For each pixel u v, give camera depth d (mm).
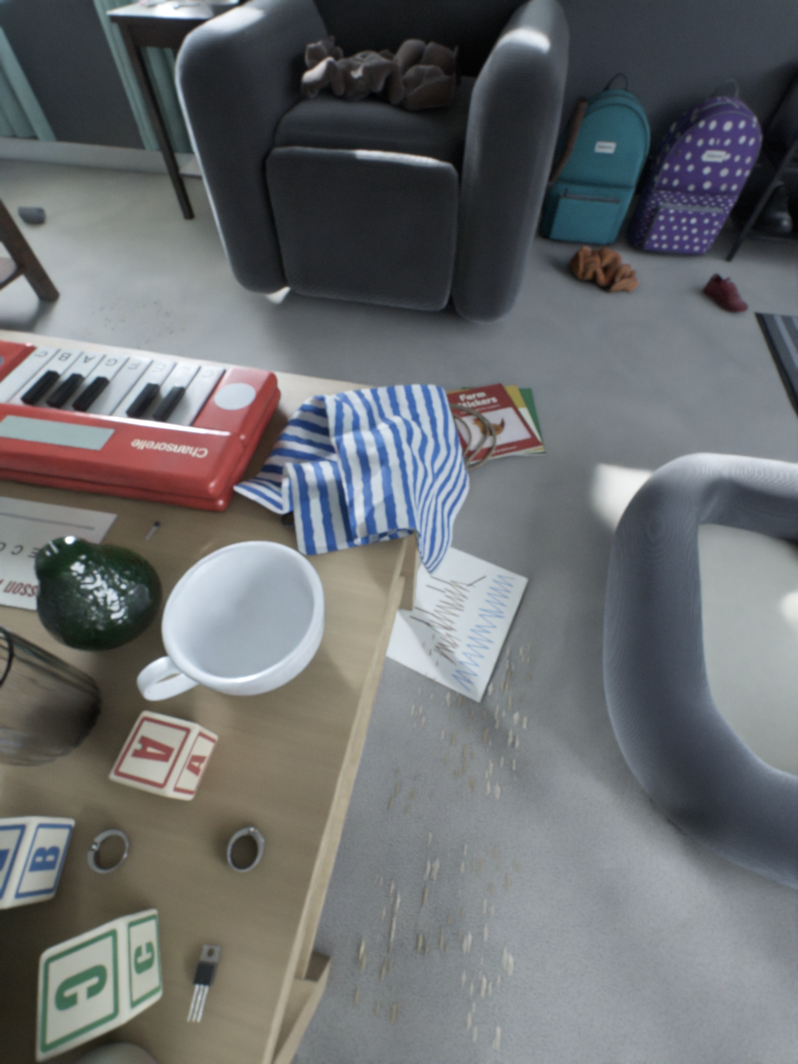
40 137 2086
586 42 1553
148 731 276
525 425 1181
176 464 392
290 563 324
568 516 1038
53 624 299
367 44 1359
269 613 353
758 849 569
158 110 1630
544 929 634
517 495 1072
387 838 693
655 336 1439
